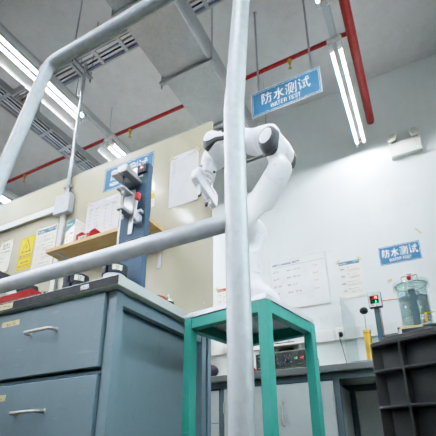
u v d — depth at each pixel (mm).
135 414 1487
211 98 3330
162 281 2247
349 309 3593
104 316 1438
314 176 4196
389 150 3906
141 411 1520
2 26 3011
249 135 1939
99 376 1368
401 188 3730
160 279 2259
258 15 3647
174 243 450
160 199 2464
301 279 3880
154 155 2620
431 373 463
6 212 3216
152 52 2955
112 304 1443
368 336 2866
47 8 3582
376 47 3941
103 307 1443
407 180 3728
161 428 1612
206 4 2917
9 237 3083
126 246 476
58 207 2836
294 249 4031
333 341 3568
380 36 3839
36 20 3679
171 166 2511
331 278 3760
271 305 1407
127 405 1457
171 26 2780
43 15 3638
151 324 1669
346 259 3752
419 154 3756
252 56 4014
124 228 1778
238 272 390
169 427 1661
